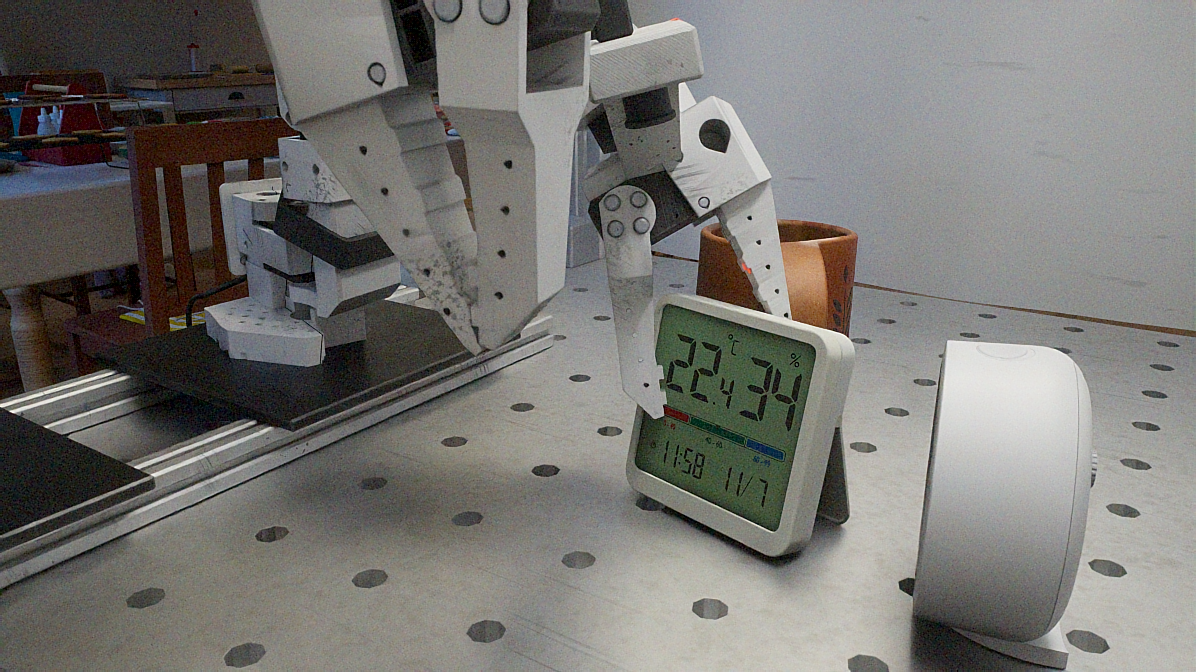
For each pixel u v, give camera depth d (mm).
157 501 366
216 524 366
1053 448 252
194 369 458
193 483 381
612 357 557
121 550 347
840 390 332
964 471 257
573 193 795
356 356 477
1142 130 594
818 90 712
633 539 356
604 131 364
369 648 292
